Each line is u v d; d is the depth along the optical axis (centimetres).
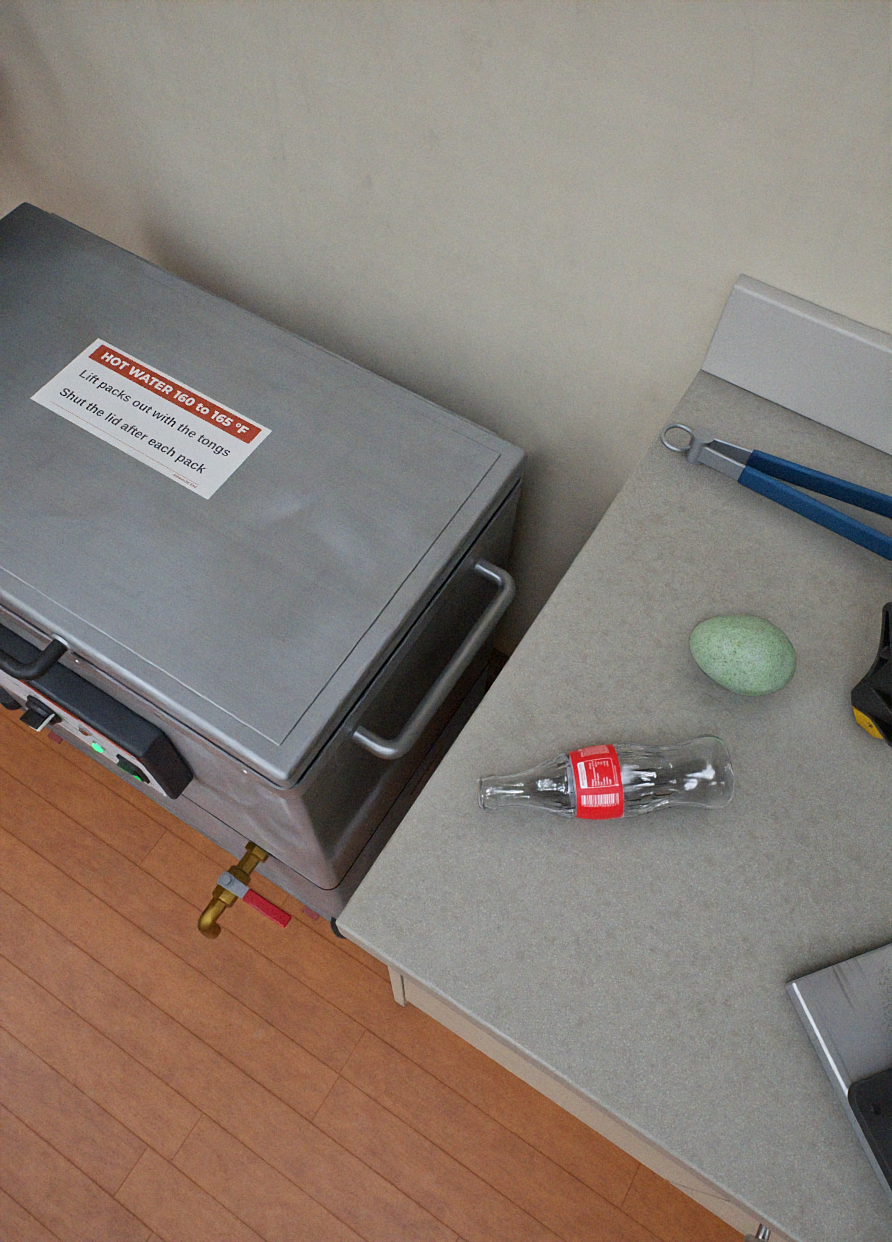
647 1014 57.4
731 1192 53.0
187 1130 132.0
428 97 80.1
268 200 102.2
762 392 82.0
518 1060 104.2
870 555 74.6
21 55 107.0
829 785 65.0
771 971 58.8
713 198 72.5
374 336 110.5
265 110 92.0
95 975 141.8
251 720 73.3
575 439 104.5
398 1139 131.9
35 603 78.3
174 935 144.9
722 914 60.5
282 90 88.8
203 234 113.8
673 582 72.9
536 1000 57.7
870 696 63.1
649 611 71.6
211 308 95.7
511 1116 133.6
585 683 68.5
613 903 60.7
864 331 72.9
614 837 62.9
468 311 98.0
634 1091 55.3
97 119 108.1
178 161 105.7
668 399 91.7
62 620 77.5
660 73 67.3
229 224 109.4
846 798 64.5
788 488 74.4
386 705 87.2
